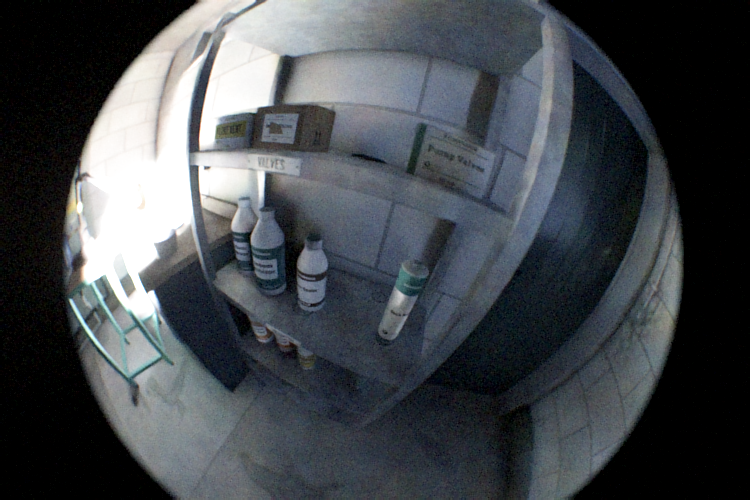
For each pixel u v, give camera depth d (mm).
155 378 479
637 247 240
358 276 624
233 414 636
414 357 402
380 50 282
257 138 263
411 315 519
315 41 238
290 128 239
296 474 475
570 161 357
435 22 128
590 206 382
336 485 471
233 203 649
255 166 206
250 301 420
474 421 877
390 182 177
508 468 483
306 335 391
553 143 101
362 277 621
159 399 393
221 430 514
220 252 571
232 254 638
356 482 507
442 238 484
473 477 498
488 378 958
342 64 322
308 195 538
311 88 374
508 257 171
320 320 437
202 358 528
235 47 281
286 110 226
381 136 406
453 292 549
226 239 575
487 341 817
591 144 271
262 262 396
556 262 538
